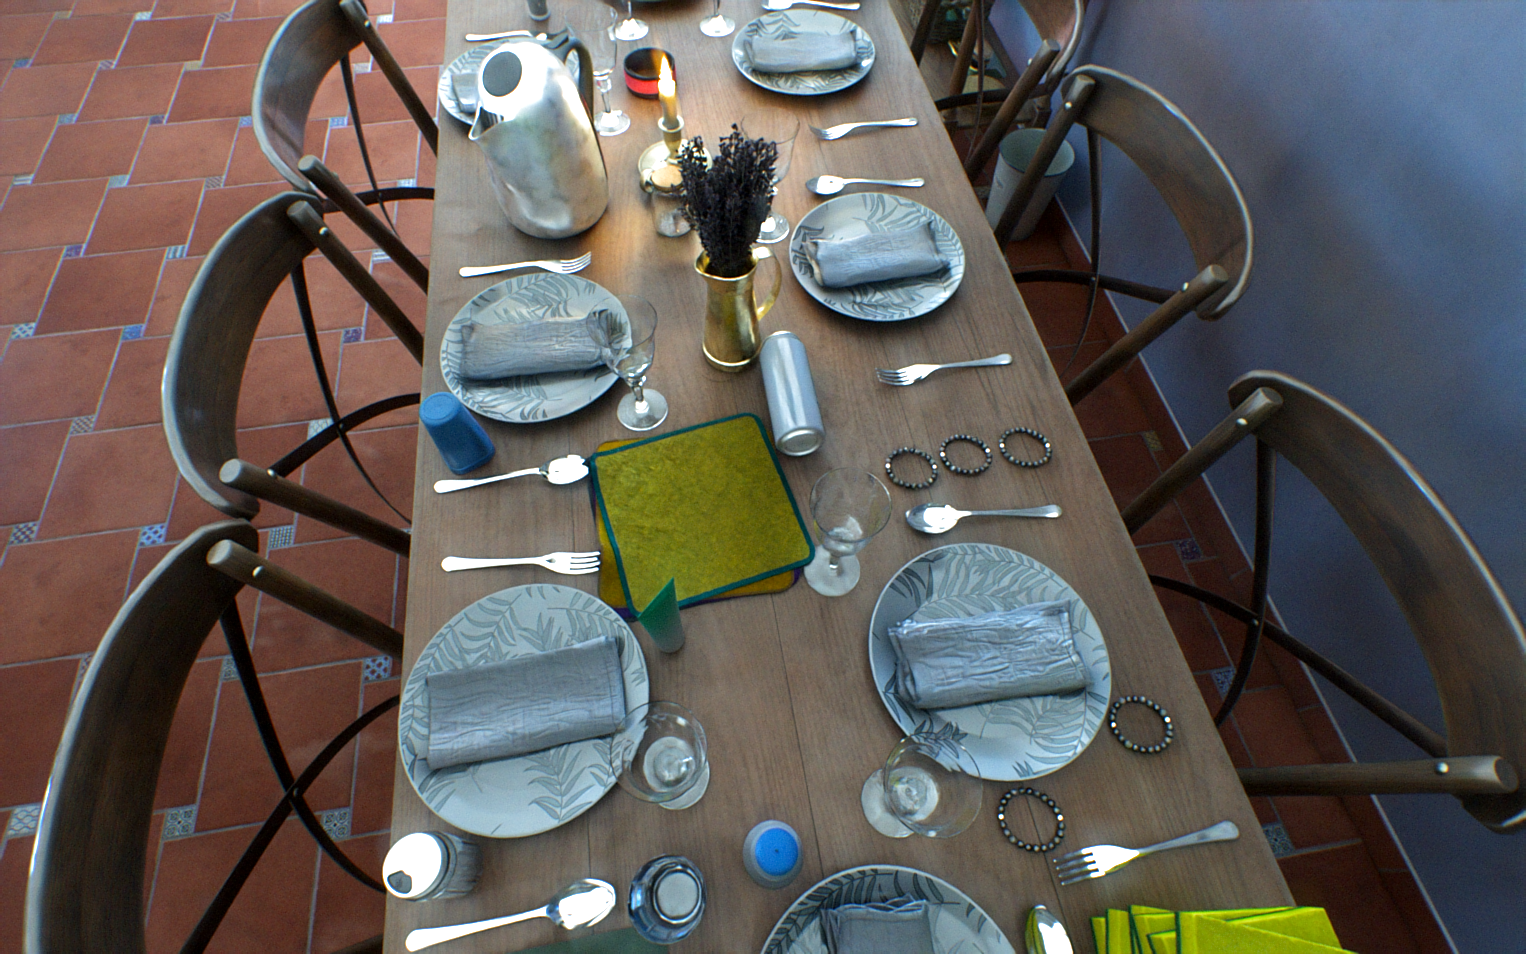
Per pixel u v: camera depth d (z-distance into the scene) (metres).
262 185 2.305
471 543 0.870
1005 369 0.997
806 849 0.714
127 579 1.667
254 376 1.945
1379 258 1.222
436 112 2.483
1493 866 1.177
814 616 0.828
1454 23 1.062
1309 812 1.440
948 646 0.786
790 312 1.045
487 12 1.408
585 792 0.722
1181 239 1.680
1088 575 0.853
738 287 0.863
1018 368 0.998
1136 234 1.836
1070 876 0.703
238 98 2.515
